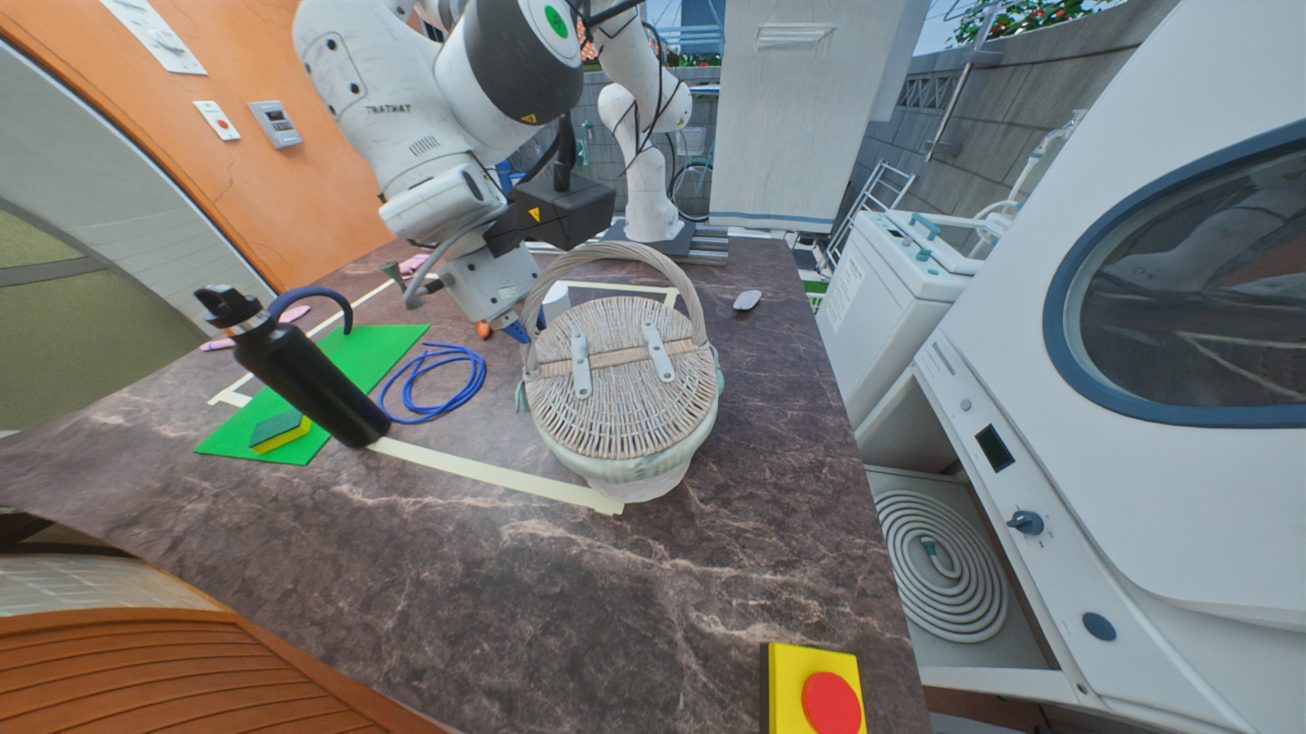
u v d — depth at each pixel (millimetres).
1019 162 968
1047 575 345
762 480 385
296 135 789
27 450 422
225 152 673
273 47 715
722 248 914
